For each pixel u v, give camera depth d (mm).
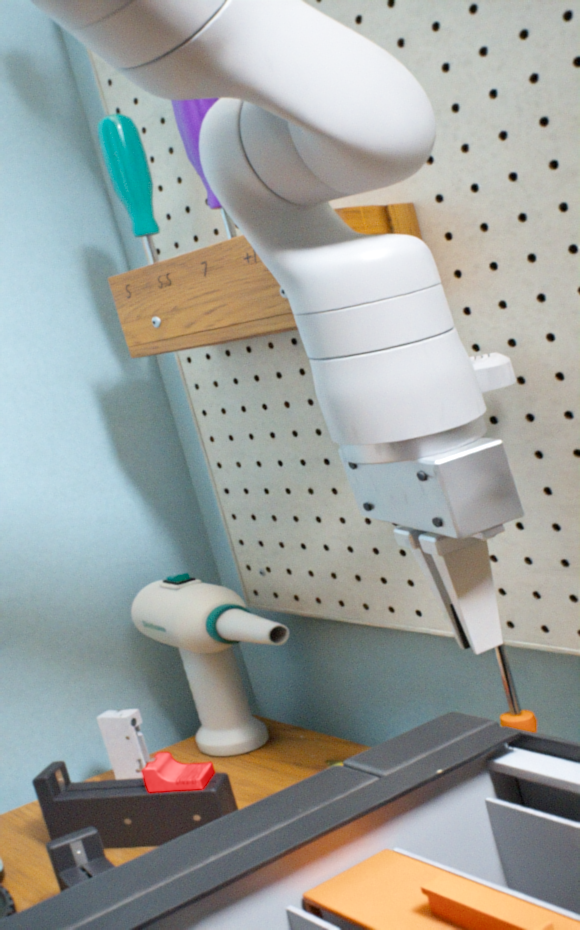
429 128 471
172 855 291
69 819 693
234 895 283
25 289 842
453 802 329
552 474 591
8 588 825
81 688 857
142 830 683
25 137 847
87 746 858
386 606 735
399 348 491
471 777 334
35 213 849
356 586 753
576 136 518
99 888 279
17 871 682
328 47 441
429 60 570
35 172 850
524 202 551
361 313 486
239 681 825
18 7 847
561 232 540
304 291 496
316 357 511
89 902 273
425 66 573
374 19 590
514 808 328
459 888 267
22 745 827
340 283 484
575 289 544
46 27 860
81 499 863
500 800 341
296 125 443
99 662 867
